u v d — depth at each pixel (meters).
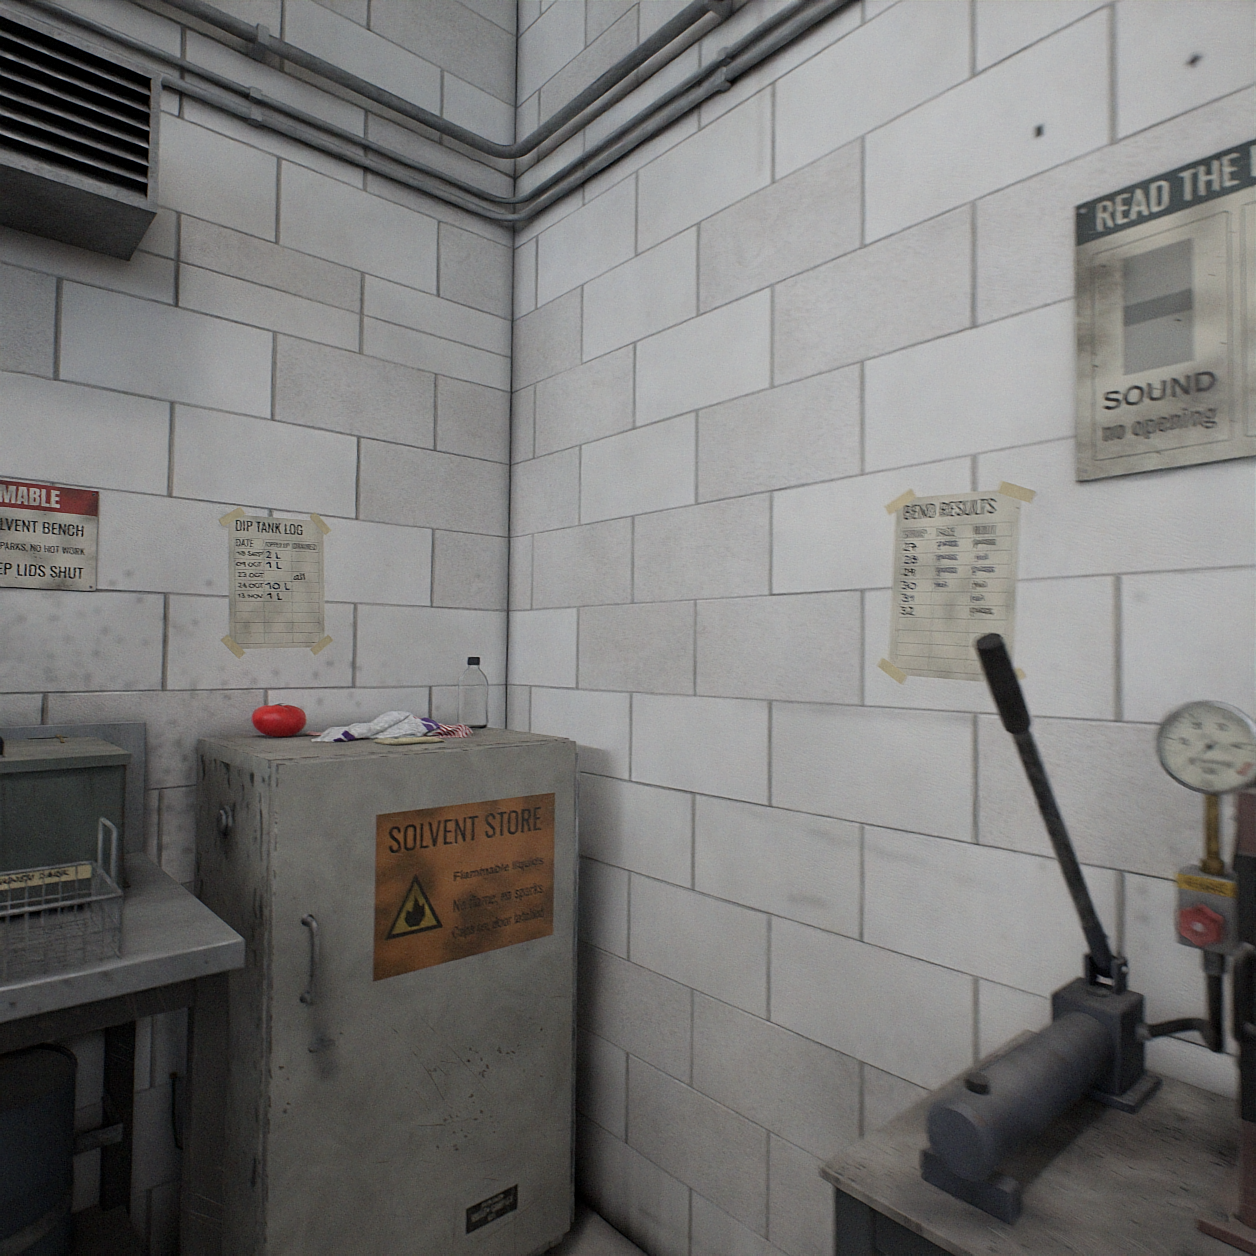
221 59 1.823
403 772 1.542
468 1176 1.617
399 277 2.094
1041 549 1.224
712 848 1.697
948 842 1.318
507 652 2.292
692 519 1.769
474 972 1.633
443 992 1.588
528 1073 1.713
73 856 1.268
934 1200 0.803
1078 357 1.185
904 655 1.380
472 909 1.633
